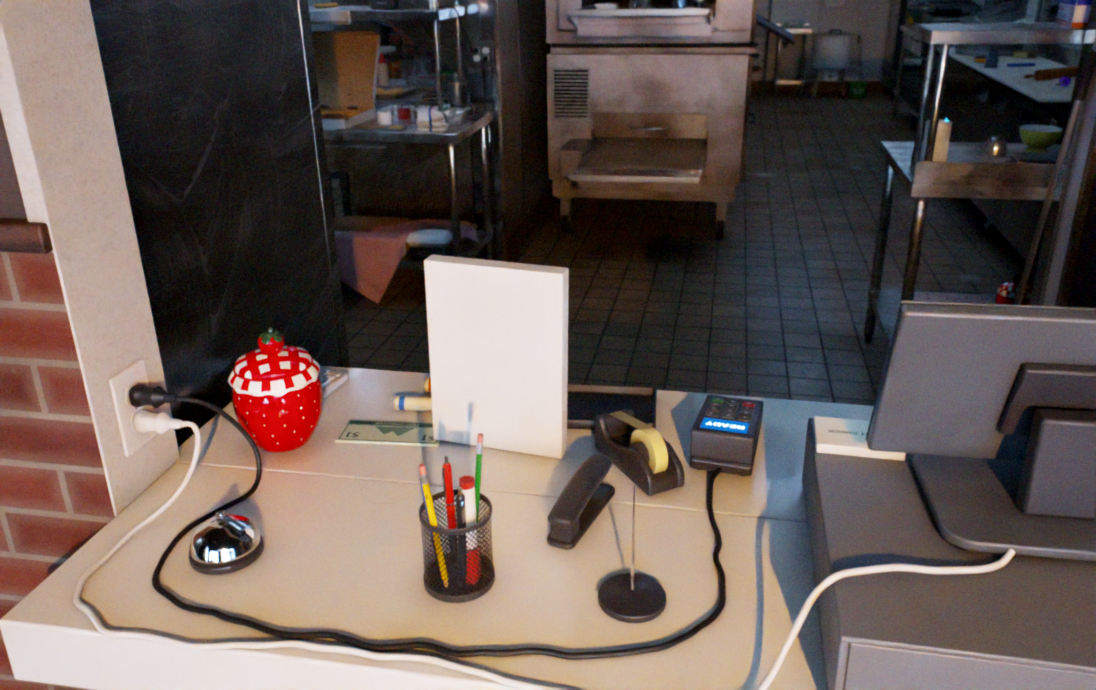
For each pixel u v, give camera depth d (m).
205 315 1.477
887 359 0.972
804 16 10.739
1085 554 0.896
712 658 0.932
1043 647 0.796
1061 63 5.191
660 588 1.020
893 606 0.846
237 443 1.360
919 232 3.081
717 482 1.239
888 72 10.315
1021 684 0.793
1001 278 4.697
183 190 1.398
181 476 1.276
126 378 1.189
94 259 1.120
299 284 1.792
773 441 1.342
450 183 4.128
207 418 1.502
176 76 1.365
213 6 1.450
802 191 6.483
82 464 1.169
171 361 1.394
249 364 1.278
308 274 1.828
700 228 5.654
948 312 0.905
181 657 0.972
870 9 10.580
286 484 1.251
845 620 0.829
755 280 4.729
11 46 0.975
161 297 1.360
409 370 3.747
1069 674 0.780
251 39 1.567
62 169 1.058
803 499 1.199
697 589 1.032
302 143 1.772
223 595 1.036
